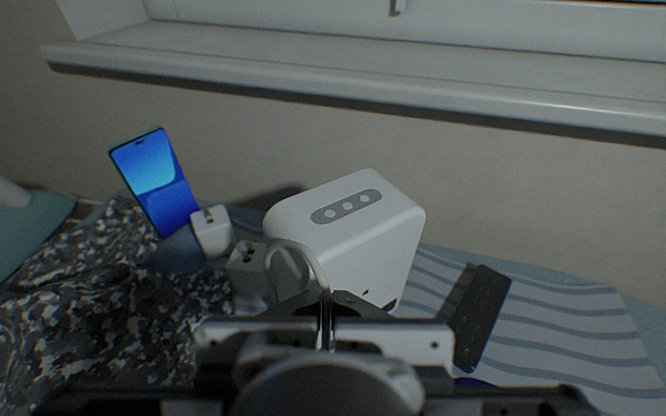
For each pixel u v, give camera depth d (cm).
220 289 37.4
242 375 8.4
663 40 38.0
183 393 9.6
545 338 34.1
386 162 43.4
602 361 32.4
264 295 36.6
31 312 27.7
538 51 42.0
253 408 6.6
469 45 43.6
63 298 29.2
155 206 40.4
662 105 29.4
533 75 35.2
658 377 31.2
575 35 39.8
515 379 30.9
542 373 31.3
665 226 39.3
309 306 15.1
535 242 46.6
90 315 29.9
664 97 31.0
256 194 55.2
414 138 39.7
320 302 16.1
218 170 53.4
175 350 32.1
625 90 32.2
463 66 37.2
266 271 25.9
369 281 25.7
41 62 46.7
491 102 31.1
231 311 35.3
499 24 41.0
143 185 37.8
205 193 58.8
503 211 44.1
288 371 7.4
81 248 42.1
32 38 44.0
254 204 57.3
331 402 6.2
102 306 30.6
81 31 42.7
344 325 10.5
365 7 43.5
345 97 34.8
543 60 39.7
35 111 54.8
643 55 39.4
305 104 40.3
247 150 48.4
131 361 31.0
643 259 43.7
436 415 8.9
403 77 33.9
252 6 47.2
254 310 36.0
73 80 47.5
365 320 11.0
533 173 38.9
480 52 41.9
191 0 48.9
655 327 35.4
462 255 42.9
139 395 9.3
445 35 43.4
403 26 44.0
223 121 45.7
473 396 9.7
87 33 43.5
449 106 32.4
